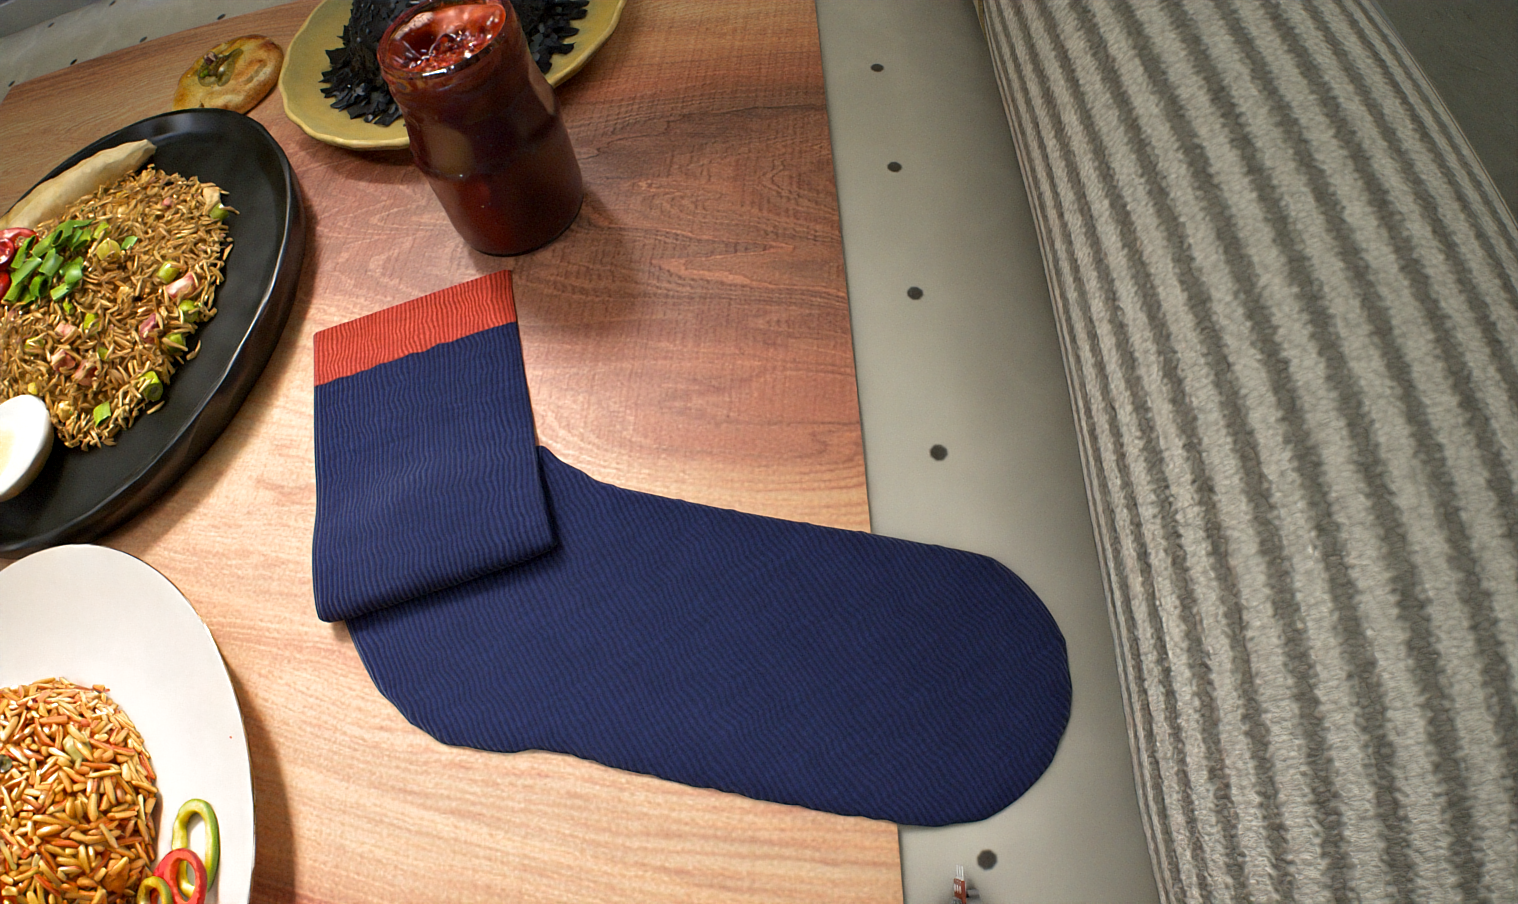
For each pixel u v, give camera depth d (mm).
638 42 410
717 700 267
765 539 290
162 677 258
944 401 320
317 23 407
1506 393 149
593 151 374
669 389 319
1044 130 264
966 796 255
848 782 255
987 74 402
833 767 257
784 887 244
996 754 261
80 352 293
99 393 296
